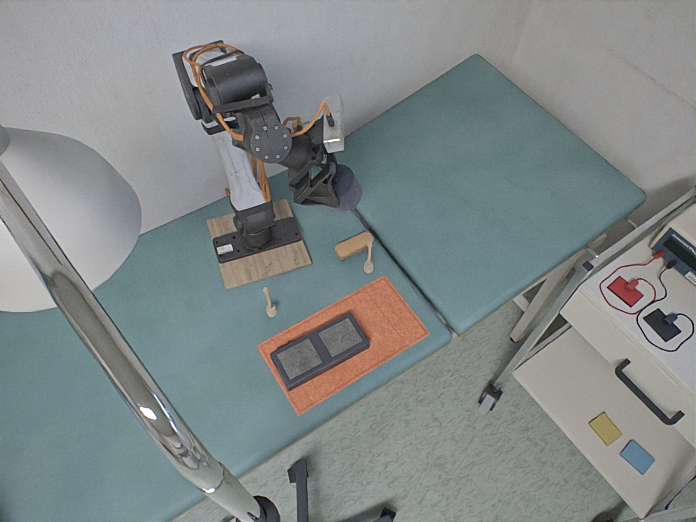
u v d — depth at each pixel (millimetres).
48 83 913
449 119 1370
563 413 1410
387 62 1355
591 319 1080
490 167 1287
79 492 933
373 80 1375
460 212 1247
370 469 1554
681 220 1031
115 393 1031
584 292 1058
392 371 1075
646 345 990
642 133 1406
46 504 921
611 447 1365
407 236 1243
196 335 1103
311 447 1584
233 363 1072
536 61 1602
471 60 1444
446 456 1581
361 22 1208
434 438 1609
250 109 718
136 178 1173
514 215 1221
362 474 1546
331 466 1556
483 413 1600
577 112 1558
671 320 1002
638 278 1070
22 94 902
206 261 1203
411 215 1265
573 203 1209
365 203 1301
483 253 1193
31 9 816
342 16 1165
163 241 1229
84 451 970
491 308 1141
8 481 939
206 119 954
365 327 1122
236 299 1152
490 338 1797
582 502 1523
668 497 1324
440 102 1399
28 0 805
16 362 1059
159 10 929
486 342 1788
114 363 305
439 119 1375
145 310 1131
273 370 1063
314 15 1121
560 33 1482
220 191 1357
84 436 985
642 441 1376
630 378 1068
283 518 1477
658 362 980
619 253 1672
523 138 1307
